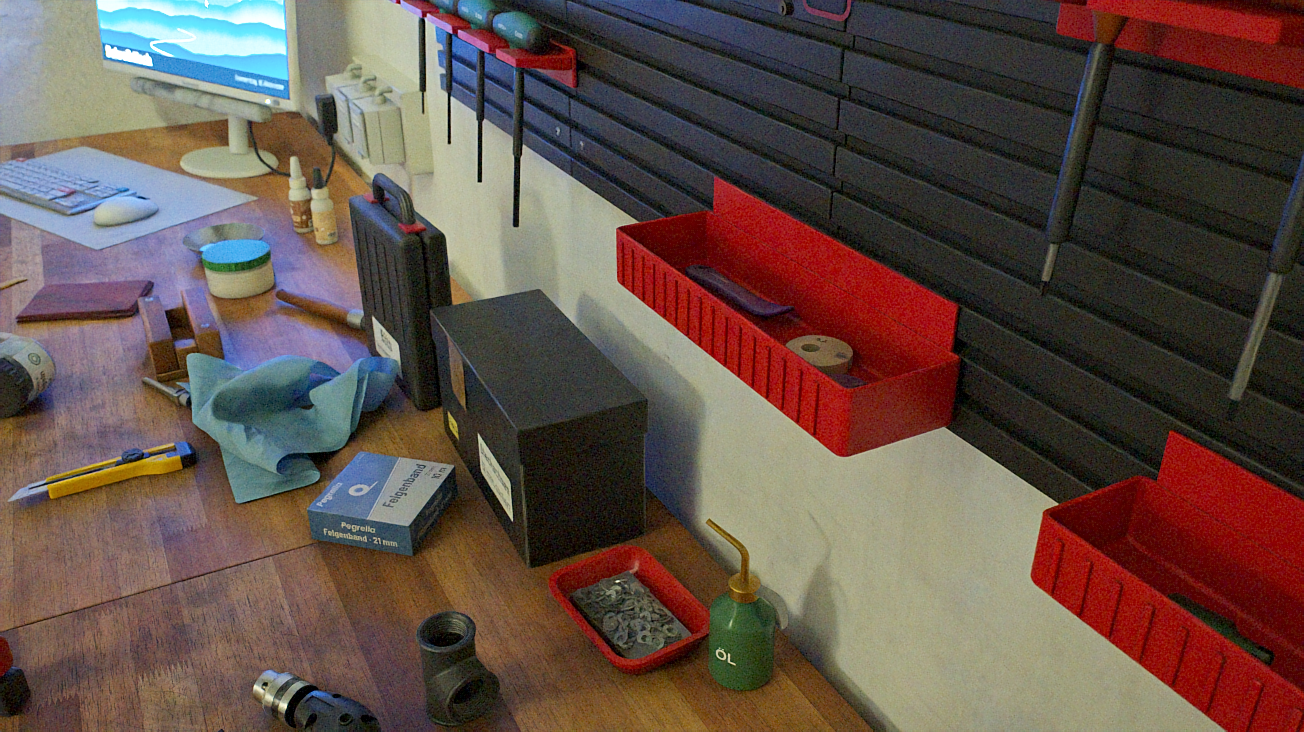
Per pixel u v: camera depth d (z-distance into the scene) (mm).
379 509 1014
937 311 634
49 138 2290
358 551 1014
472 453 1097
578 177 1077
